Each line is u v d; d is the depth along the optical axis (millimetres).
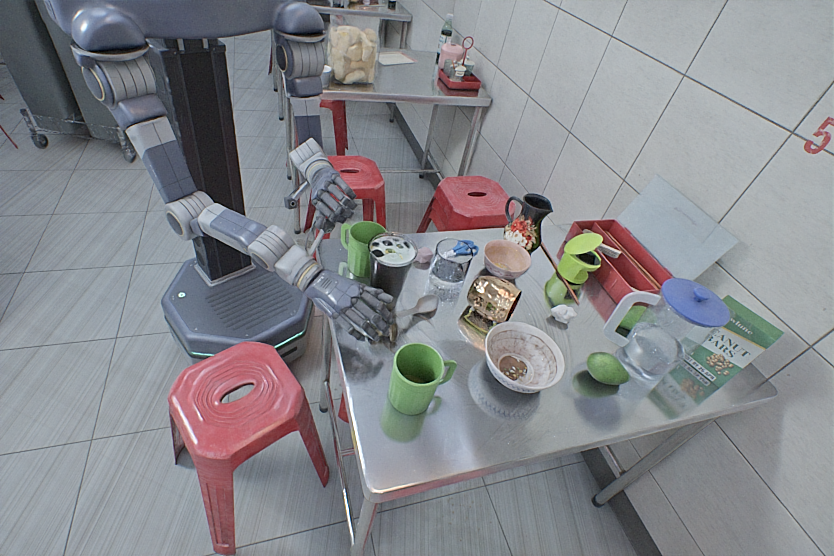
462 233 1141
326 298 758
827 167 806
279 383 1074
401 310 909
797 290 868
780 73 867
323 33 1072
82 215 2054
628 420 794
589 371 838
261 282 1579
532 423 760
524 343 860
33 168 2258
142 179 2329
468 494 1382
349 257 949
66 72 2104
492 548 1279
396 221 2394
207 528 1209
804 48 826
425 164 2702
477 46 2036
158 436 1370
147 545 1160
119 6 812
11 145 2376
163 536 1180
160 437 1368
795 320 875
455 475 675
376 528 1272
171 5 848
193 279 1541
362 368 791
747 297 961
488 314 881
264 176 2523
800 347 870
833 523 840
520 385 740
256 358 1116
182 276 1544
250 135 2847
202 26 893
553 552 1296
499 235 1159
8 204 2034
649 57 1154
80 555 1123
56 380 1453
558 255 1133
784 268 887
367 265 937
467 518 1329
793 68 845
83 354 1536
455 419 744
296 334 1522
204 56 1074
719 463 1053
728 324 833
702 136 1031
